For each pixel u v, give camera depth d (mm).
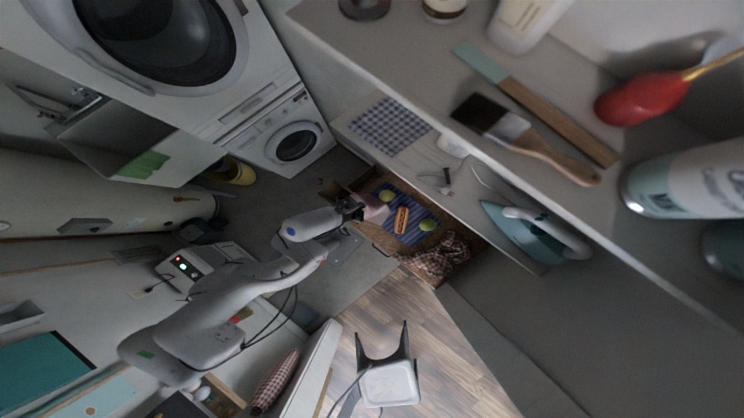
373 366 1313
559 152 267
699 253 267
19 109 915
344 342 1731
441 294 836
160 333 347
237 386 1081
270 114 1075
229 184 1862
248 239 1815
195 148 1152
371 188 945
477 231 588
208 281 584
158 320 1108
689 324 304
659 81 230
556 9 230
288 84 999
